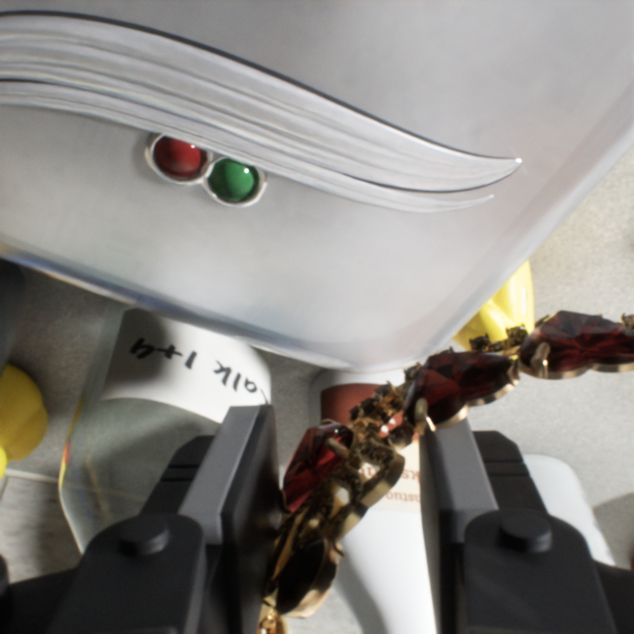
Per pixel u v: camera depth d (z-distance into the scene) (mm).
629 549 607
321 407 431
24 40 186
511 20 189
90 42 185
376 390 133
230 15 183
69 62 188
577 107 208
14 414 431
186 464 108
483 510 84
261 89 194
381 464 103
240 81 192
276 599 101
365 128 203
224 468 97
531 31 192
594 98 207
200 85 192
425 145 209
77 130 203
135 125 201
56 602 78
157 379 346
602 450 517
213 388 361
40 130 203
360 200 220
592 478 539
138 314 376
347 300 251
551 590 68
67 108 198
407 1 184
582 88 204
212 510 87
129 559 76
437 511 86
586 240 391
